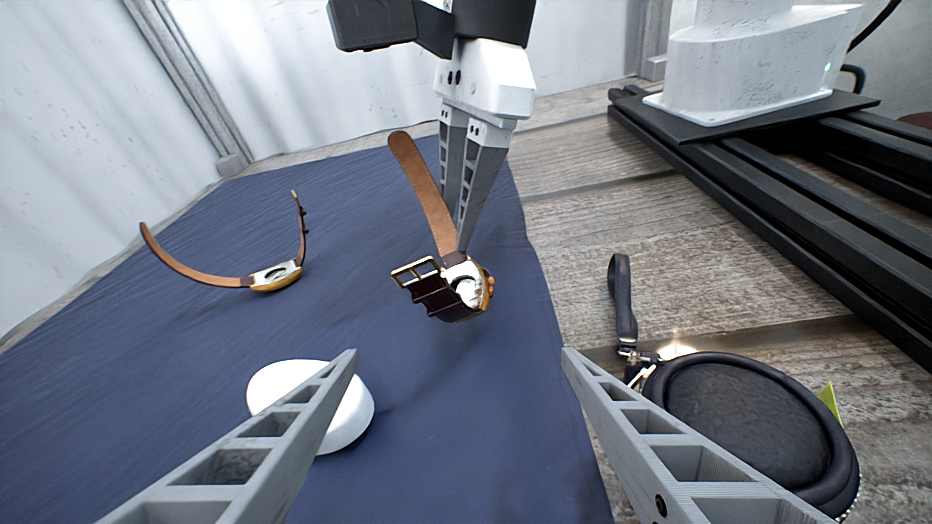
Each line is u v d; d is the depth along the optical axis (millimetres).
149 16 653
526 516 174
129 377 322
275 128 825
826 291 238
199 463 75
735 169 305
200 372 307
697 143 357
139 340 365
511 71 188
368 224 461
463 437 212
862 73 389
